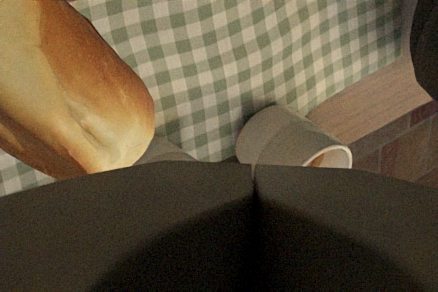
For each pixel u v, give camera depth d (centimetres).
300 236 5.5
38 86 19.1
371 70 52.6
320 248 5.2
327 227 5.1
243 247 6.1
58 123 19.5
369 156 214.9
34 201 5.3
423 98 59.2
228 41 43.0
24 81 19.0
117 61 21.5
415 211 5.6
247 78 45.3
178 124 43.8
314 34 47.0
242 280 6.3
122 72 21.5
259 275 6.3
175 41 40.6
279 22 44.6
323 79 49.8
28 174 38.9
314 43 47.5
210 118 45.2
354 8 48.2
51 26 19.6
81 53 20.3
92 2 36.1
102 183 6.4
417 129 224.6
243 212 6.0
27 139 21.8
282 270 5.9
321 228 5.2
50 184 6.2
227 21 42.1
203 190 6.3
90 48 20.5
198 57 42.1
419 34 45.9
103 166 21.6
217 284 5.7
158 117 42.6
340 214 5.4
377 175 7.8
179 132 44.2
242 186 6.6
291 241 5.6
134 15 38.0
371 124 56.3
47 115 19.3
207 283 5.5
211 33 41.9
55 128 19.6
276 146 43.9
